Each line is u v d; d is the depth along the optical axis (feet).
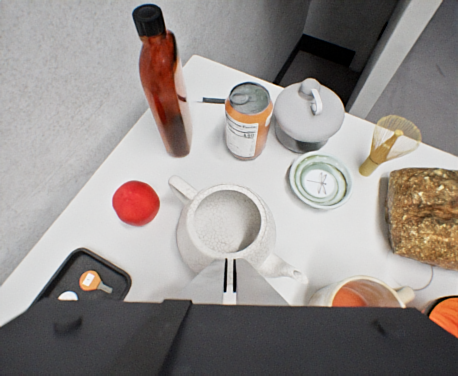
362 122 1.629
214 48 2.230
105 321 0.237
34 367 0.177
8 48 0.912
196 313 0.257
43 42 1.005
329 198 1.382
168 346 0.181
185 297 0.411
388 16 4.222
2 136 1.014
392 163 1.512
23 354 0.189
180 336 0.218
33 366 0.178
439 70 5.246
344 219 1.369
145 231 1.326
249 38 2.822
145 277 1.236
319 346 0.210
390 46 1.658
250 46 2.946
